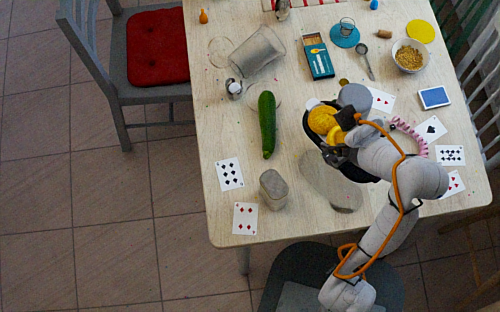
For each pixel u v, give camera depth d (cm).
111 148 245.4
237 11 181.2
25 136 249.0
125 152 244.5
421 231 199.5
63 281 223.3
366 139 115.1
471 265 220.7
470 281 218.2
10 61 265.2
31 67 263.1
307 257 194.8
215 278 222.8
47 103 255.1
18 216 234.4
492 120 179.8
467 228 204.7
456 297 216.0
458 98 167.3
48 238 230.5
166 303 219.5
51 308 219.0
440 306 214.9
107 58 263.2
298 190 157.6
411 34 175.9
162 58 205.6
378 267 192.5
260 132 164.5
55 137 248.3
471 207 153.9
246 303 218.7
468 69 256.2
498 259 221.0
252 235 153.1
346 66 172.3
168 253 227.1
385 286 189.9
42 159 244.4
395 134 163.2
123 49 210.7
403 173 100.9
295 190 157.6
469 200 154.7
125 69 207.3
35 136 248.8
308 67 172.4
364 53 173.5
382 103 167.0
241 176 159.4
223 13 181.0
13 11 277.5
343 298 115.5
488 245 223.6
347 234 228.0
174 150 244.2
